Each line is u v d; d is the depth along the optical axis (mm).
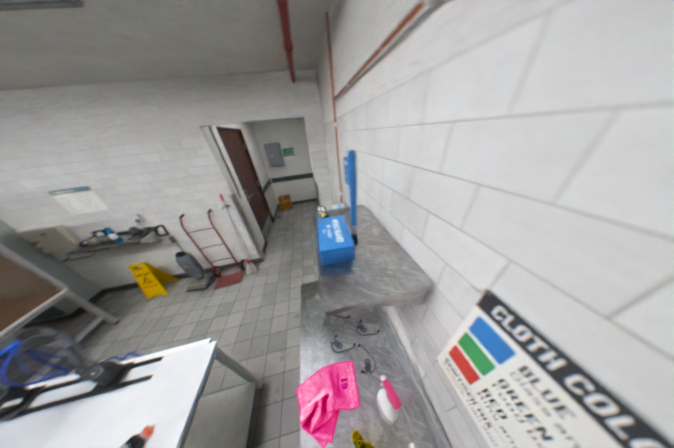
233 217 2342
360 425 618
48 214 1843
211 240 2462
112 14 741
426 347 554
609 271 165
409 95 409
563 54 168
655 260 140
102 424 695
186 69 1363
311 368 785
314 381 736
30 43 844
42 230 1843
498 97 230
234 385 1445
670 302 136
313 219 830
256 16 865
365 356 807
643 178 139
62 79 1262
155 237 2194
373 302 419
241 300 2221
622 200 151
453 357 415
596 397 183
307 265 2702
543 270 217
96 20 761
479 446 391
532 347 238
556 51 172
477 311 321
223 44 1079
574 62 162
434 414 561
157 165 1825
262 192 3747
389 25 431
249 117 1772
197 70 1405
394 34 380
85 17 736
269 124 3930
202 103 1631
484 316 308
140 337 1894
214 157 1912
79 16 726
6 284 1563
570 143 175
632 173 143
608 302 169
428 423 593
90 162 1684
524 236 231
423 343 569
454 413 466
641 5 125
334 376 740
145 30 868
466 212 315
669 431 146
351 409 656
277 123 3953
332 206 1454
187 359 889
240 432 1058
